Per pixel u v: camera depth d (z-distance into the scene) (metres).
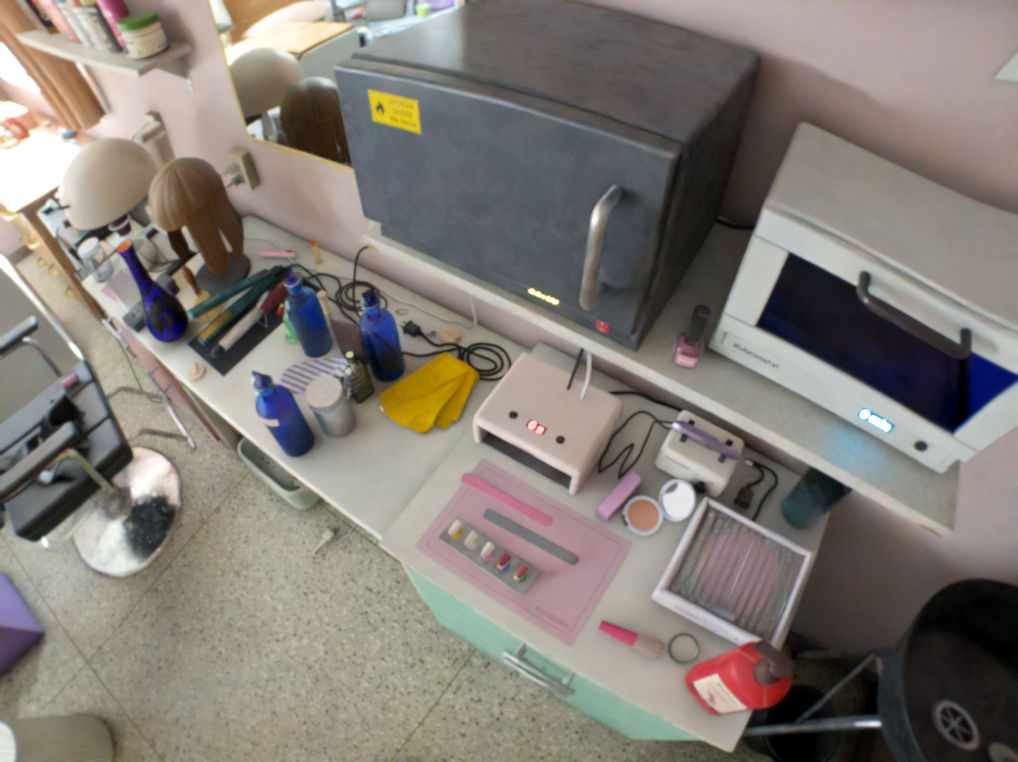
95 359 2.168
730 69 0.445
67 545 1.637
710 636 0.786
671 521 0.907
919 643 0.750
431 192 0.515
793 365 0.481
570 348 1.108
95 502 1.532
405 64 0.443
